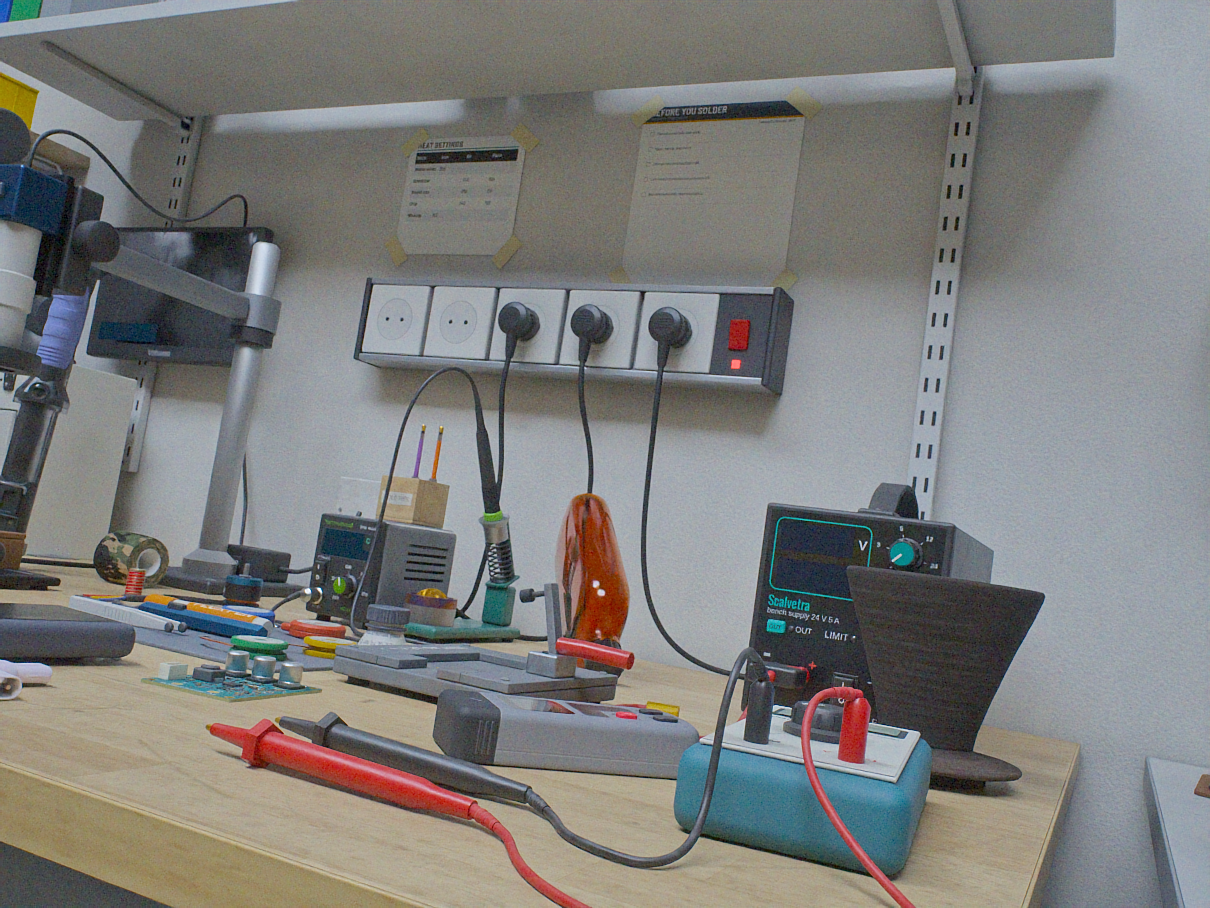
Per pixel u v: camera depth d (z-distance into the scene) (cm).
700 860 38.1
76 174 163.1
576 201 124.6
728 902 33.7
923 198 107.4
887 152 109.7
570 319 116.7
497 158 130.1
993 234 103.9
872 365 107.0
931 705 61.5
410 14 110.7
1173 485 94.2
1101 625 94.9
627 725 51.0
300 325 139.6
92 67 137.5
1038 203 102.6
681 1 100.3
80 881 38.9
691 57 111.0
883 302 107.5
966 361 103.2
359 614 100.3
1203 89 98.0
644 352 112.3
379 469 130.7
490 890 31.5
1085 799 93.4
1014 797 61.0
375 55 121.6
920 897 37.5
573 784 47.5
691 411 114.5
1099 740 93.6
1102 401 97.6
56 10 130.2
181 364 147.6
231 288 138.6
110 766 39.1
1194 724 90.8
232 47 125.1
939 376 102.5
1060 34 96.4
